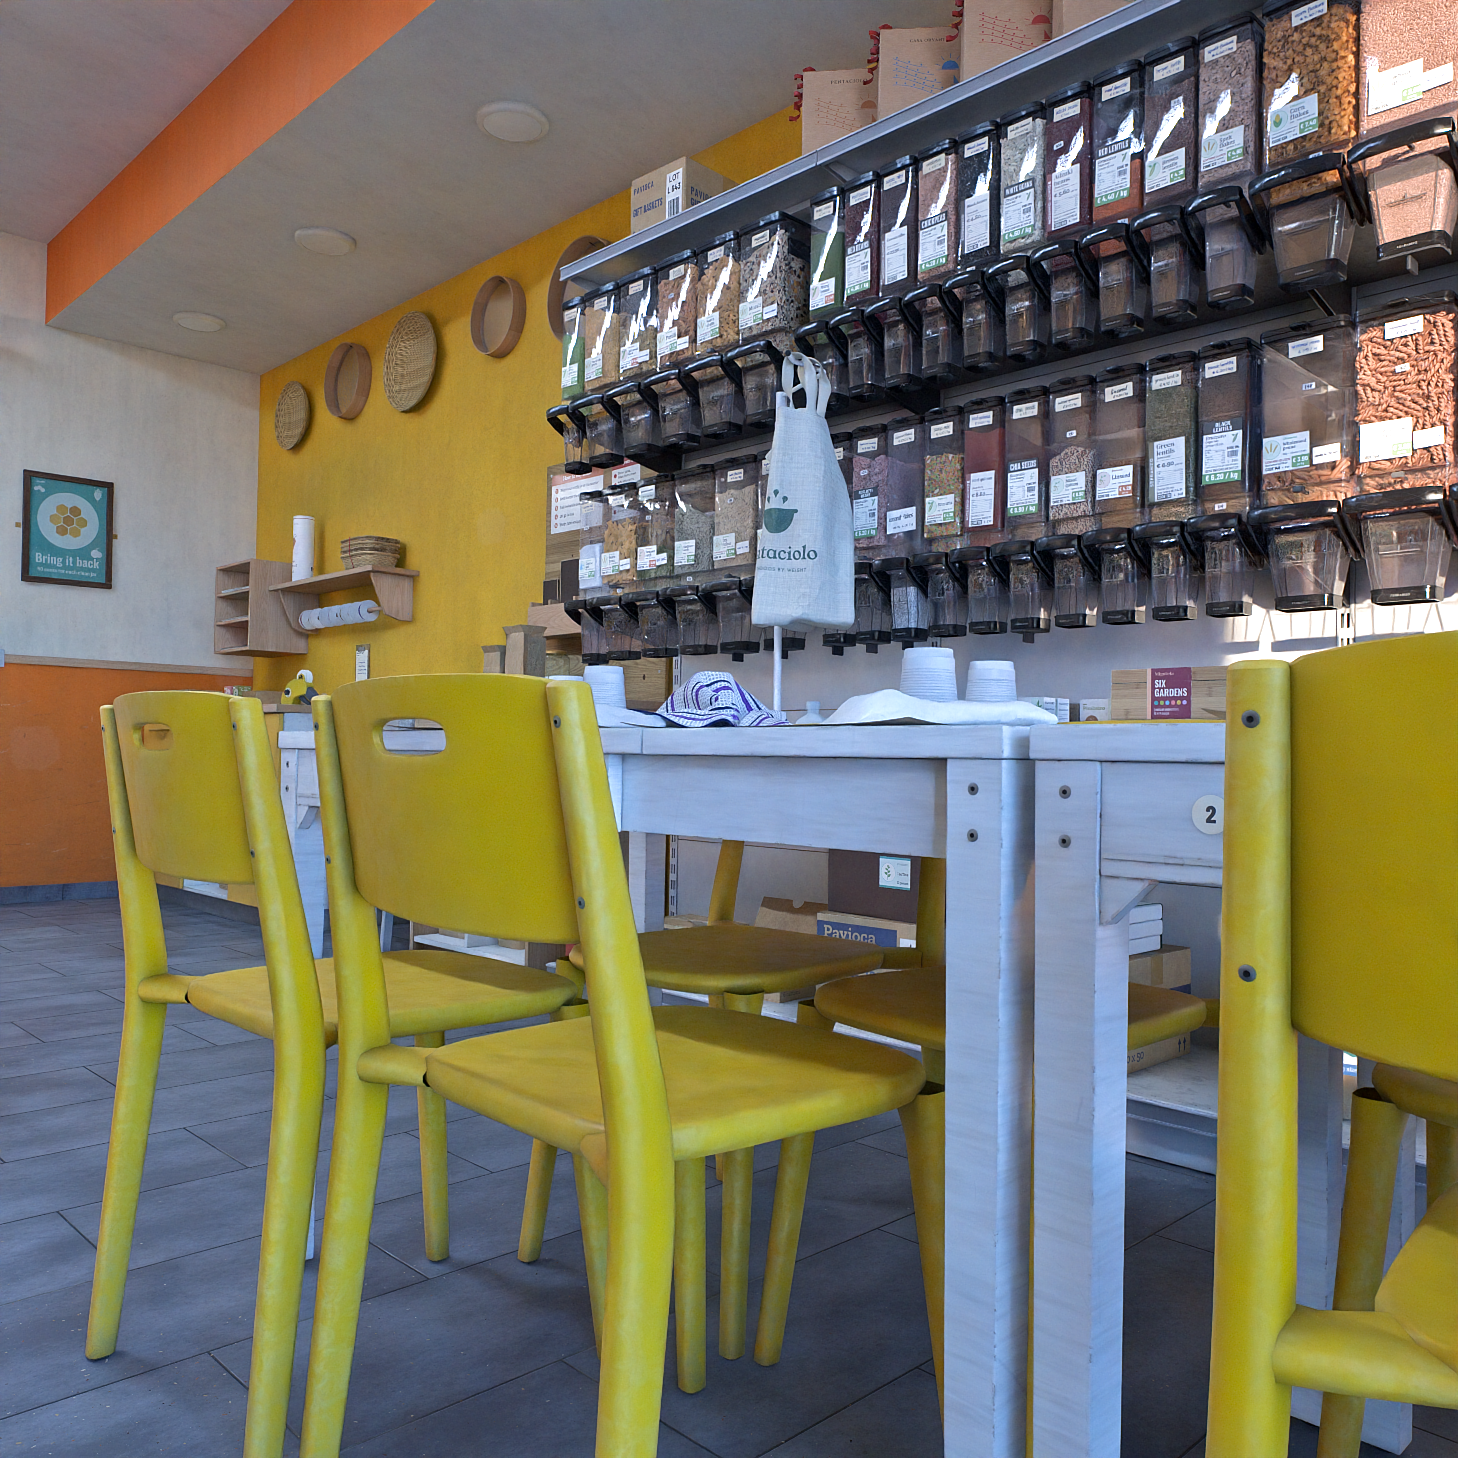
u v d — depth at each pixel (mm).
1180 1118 2134
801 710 3552
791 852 3476
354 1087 1109
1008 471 2500
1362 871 537
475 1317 1549
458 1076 1031
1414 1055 529
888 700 1008
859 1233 1844
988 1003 872
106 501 5825
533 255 4595
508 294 4678
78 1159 2118
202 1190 1979
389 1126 2332
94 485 5780
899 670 3216
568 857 829
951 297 2501
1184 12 2267
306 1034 1153
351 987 1103
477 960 1615
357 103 3674
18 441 5571
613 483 4165
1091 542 2299
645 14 3210
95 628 5798
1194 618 2260
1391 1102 1071
